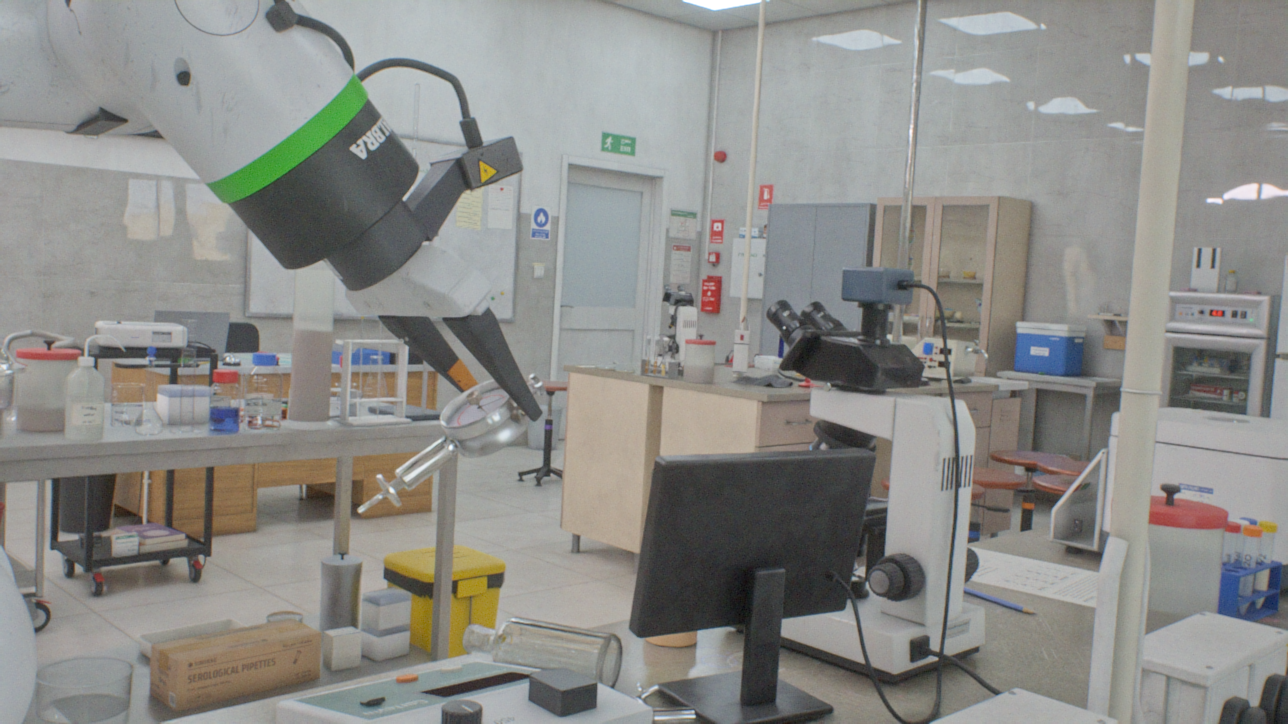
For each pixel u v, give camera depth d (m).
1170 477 1.748
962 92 7.762
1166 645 1.006
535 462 7.674
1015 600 1.561
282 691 2.817
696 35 9.263
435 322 7.788
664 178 9.140
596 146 8.637
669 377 4.787
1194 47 6.678
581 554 5.212
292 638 2.851
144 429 2.608
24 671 0.511
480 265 7.982
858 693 1.163
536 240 8.323
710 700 1.086
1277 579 1.577
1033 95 7.395
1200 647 1.006
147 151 6.386
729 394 4.498
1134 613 0.888
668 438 4.746
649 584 1.028
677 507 1.021
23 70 0.645
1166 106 0.863
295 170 0.614
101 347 4.320
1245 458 1.673
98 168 6.217
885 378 1.260
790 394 4.459
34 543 4.846
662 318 9.278
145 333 4.259
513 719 0.861
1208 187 6.624
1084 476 1.850
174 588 4.315
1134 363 0.880
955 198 7.329
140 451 2.465
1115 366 7.017
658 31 8.972
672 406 4.729
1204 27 6.637
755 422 4.408
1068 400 7.233
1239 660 0.981
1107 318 6.889
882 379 1.257
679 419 4.700
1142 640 0.915
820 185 8.621
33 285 6.046
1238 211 6.508
